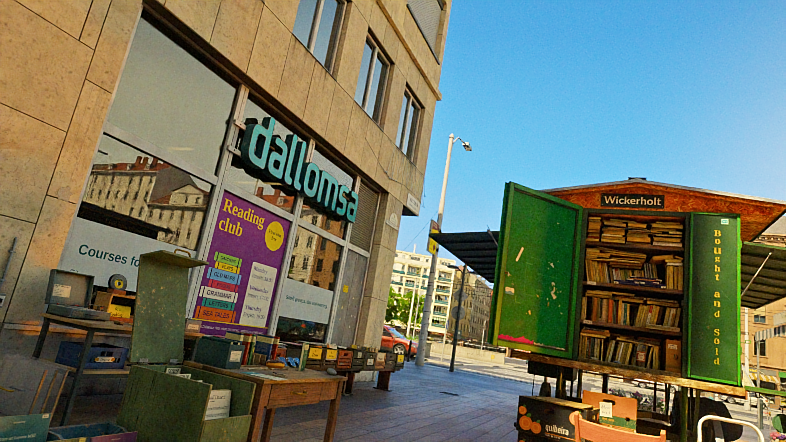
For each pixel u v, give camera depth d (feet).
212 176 20.922
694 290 12.587
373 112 34.044
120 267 17.380
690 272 12.706
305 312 28.175
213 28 19.687
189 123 20.223
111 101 16.568
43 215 14.171
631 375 12.288
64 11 14.405
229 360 7.711
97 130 15.505
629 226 13.827
